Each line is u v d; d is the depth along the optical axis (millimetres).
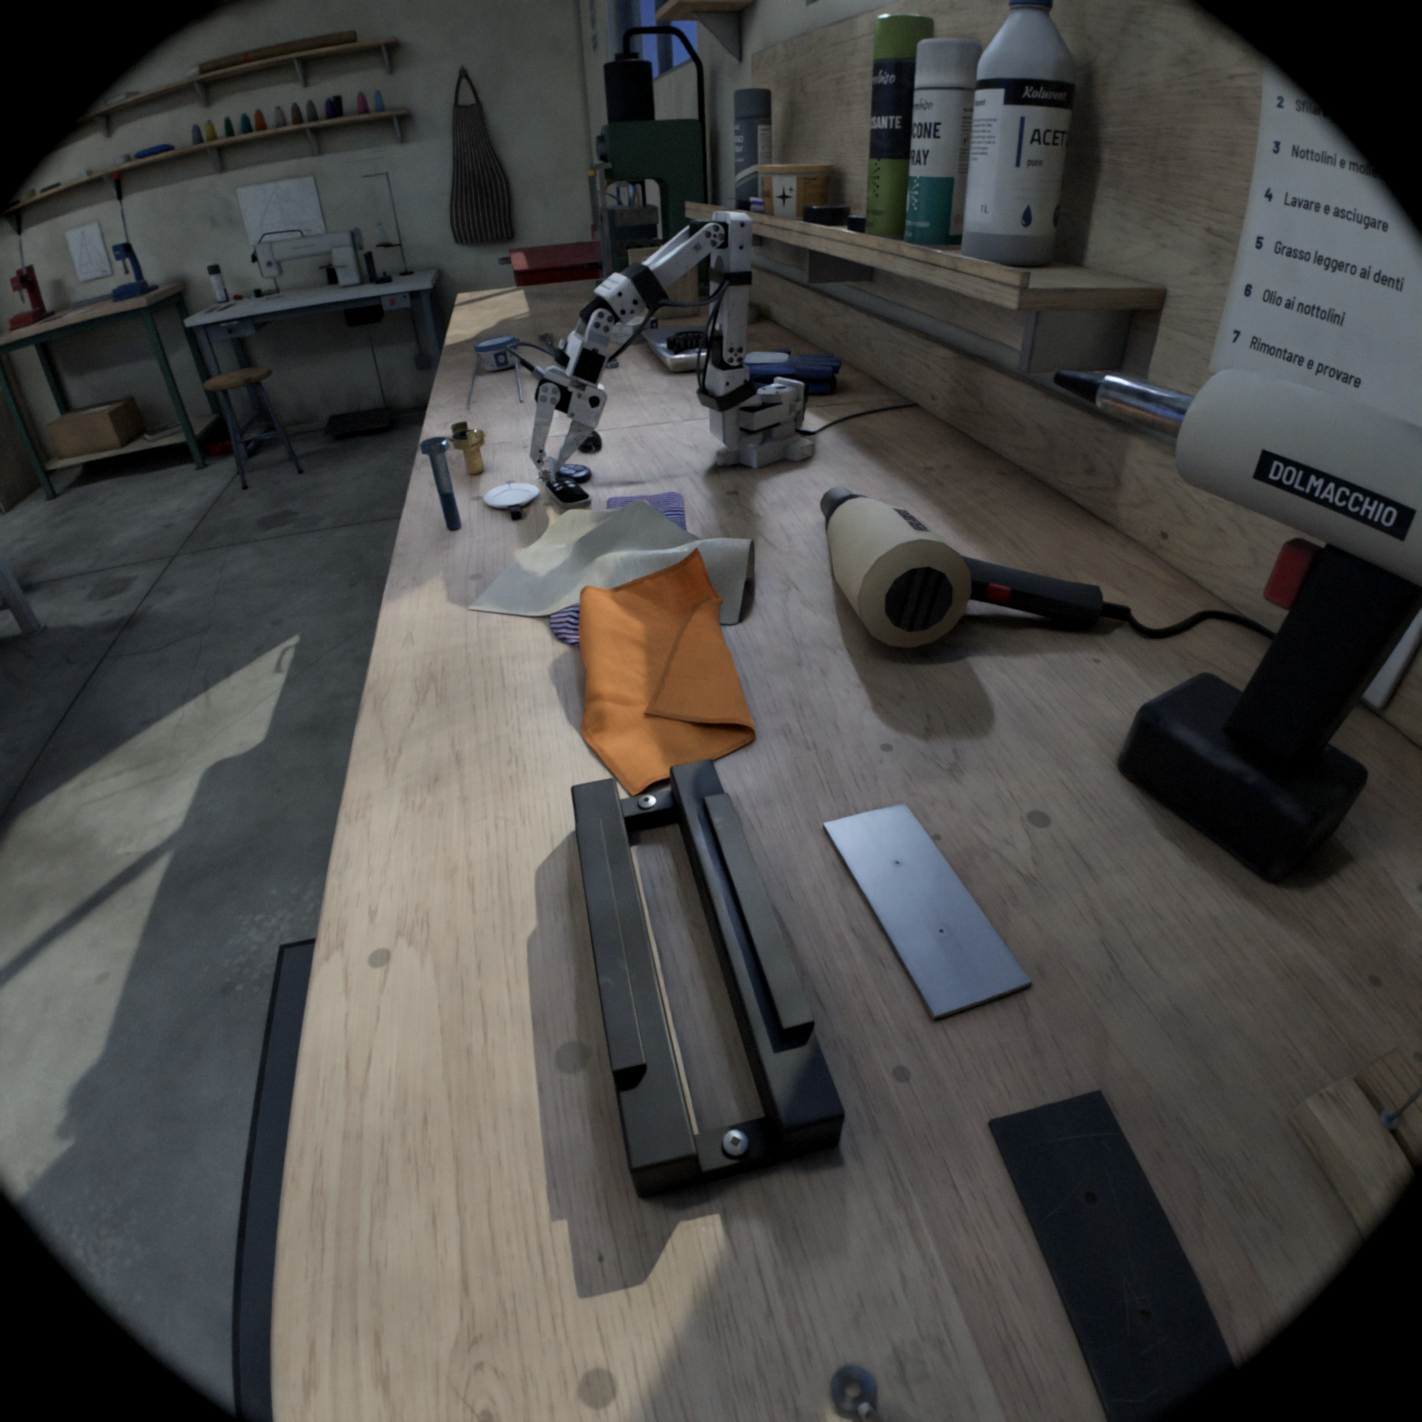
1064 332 608
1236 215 483
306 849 1599
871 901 363
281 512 3165
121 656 2280
